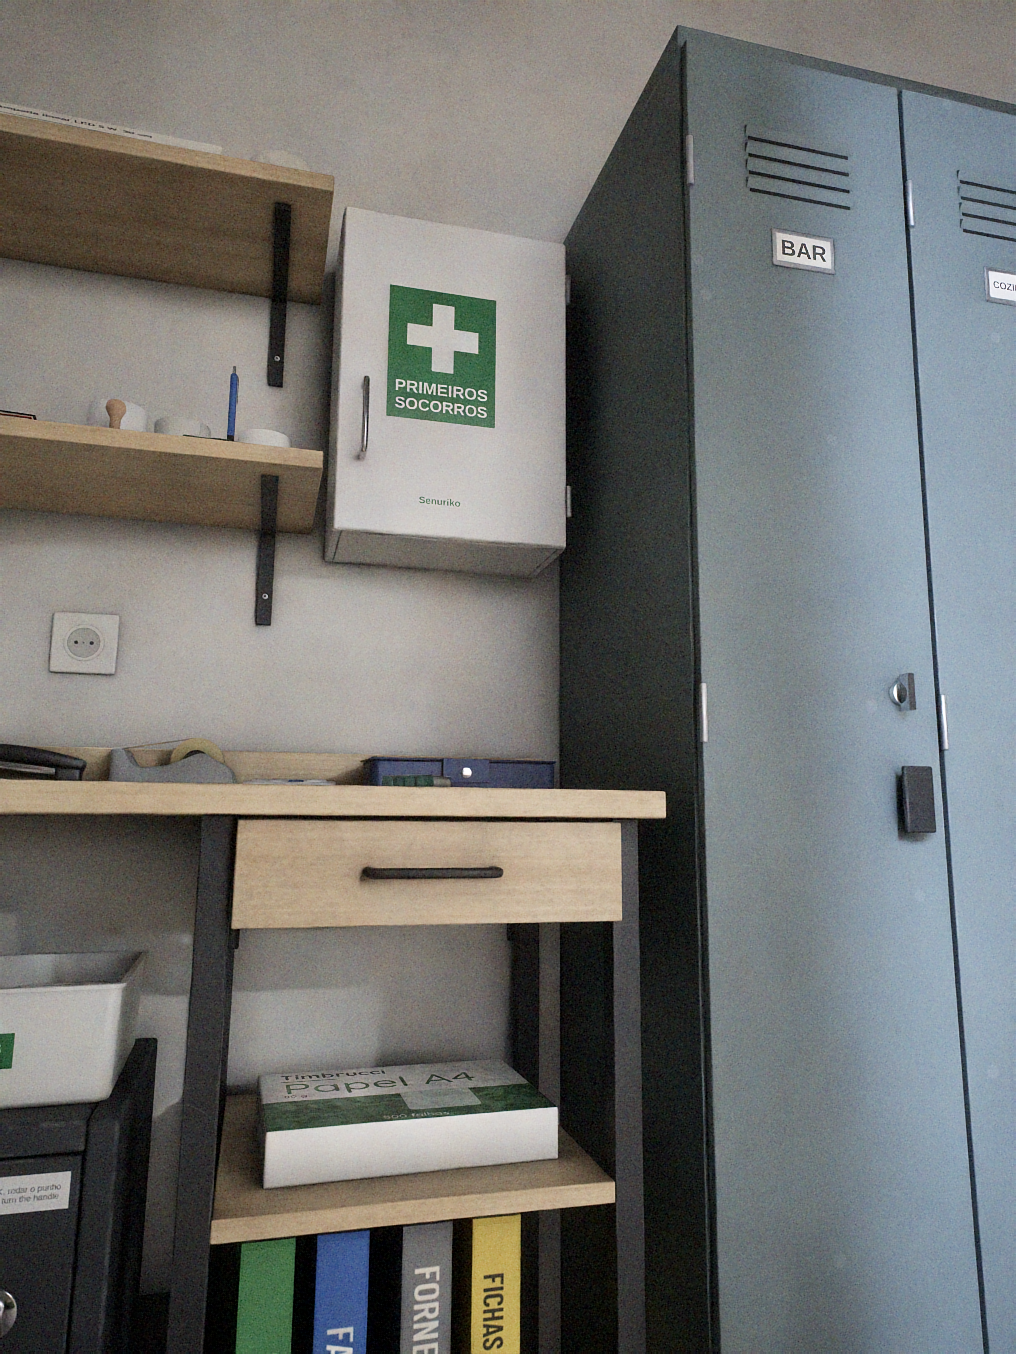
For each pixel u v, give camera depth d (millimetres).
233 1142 1020
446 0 1553
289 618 1328
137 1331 1056
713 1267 880
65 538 1268
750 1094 906
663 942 1012
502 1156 958
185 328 1355
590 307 1361
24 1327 811
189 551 1307
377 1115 948
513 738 1386
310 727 1312
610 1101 940
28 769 1154
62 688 1237
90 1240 831
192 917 1235
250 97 1437
